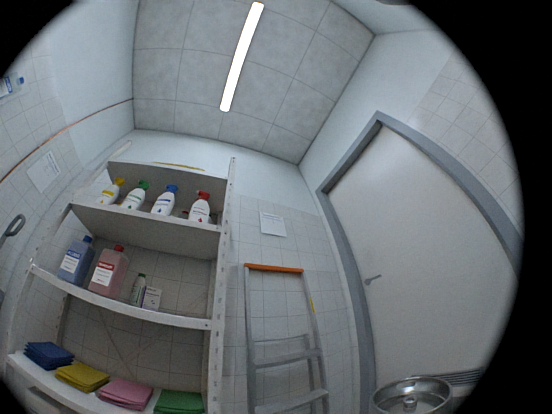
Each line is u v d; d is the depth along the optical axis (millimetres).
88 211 436
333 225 1155
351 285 850
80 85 396
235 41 706
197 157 1318
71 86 332
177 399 273
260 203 1177
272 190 1341
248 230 981
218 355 309
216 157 1407
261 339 613
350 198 1089
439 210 368
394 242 655
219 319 397
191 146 1421
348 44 527
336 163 1185
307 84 1019
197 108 1307
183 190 797
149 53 686
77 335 328
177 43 665
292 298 788
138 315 306
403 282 538
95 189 777
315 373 538
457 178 223
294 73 944
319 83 981
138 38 507
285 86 1078
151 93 1074
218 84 1092
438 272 338
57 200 603
